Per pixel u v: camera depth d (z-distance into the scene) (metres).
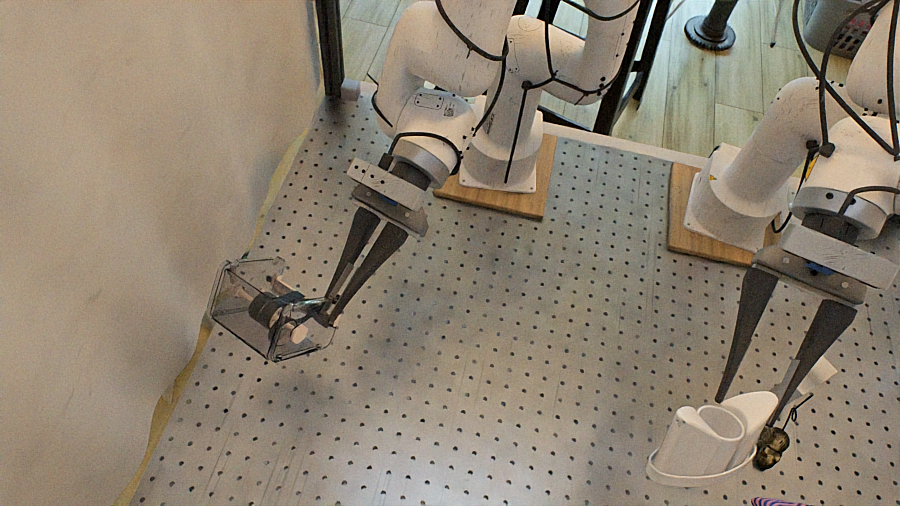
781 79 2.634
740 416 0.615
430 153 0.745
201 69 0.720
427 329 0.929
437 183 0.767
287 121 1.052
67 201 0.551
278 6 0.888
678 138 2.405
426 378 0.889
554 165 1.119
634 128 2.415
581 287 0.989
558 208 1.069
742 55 2.697
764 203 0.989
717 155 1.043
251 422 0.837
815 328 0.609
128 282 0.676
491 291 0.972
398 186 0.704
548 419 0.872
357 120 1.138
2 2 0.447
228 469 0.803
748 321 0.617
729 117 2.489
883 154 0.578
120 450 0.739
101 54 0.555
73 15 0.513
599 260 1.019
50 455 0.614
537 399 0.886
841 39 2.668
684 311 0.982
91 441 0.673
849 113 0.585
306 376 0.876
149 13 0.594
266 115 0.968
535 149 1.017
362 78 2.438
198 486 0.790
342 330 0.917
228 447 0.817
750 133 2.451
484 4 0.646
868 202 0.583
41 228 0.531
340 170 1.074
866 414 0.915
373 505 0.794
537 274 0.996
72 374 0.622
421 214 0.745
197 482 0.792
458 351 0.915
